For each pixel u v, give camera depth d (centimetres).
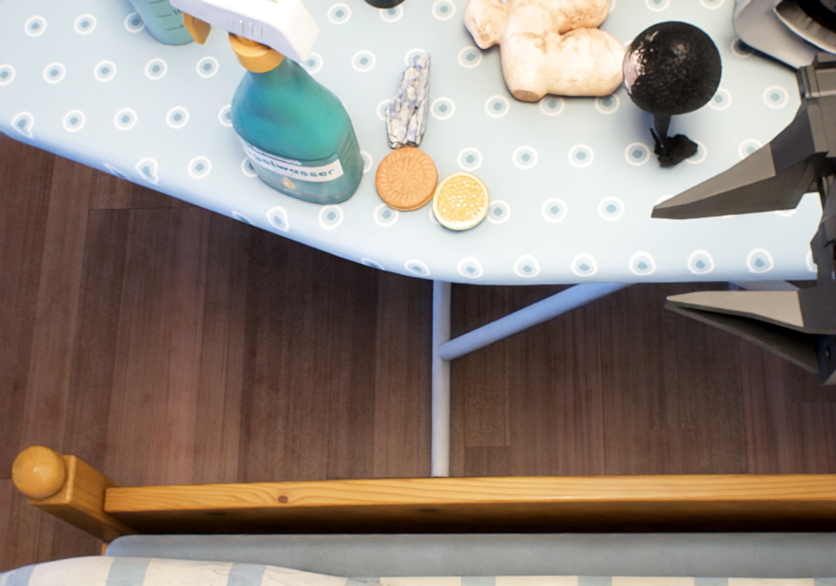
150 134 93.7
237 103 82.2
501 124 91.3
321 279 183.8
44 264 188.8
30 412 181.3
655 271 87.2
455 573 125.0
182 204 189.9
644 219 87.9
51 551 174.4
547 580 120.3
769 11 86.1
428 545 126.1
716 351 174.9
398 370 178.3
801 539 123.3
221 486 124.6
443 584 121.1
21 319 186.2
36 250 189.6
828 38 89.1
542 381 175.8
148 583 117.2
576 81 88.6
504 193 89.5
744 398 172.4
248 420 177.9
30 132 95.2
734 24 86.4
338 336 180.7
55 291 187.1
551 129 90.8
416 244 88.8
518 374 176.4
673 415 172.5
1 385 183.1
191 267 186.4
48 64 96.5
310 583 115.5
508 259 87.9
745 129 89.4
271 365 180.2
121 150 93.5
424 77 91.5
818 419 170.5
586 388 174.9
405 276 182.8
